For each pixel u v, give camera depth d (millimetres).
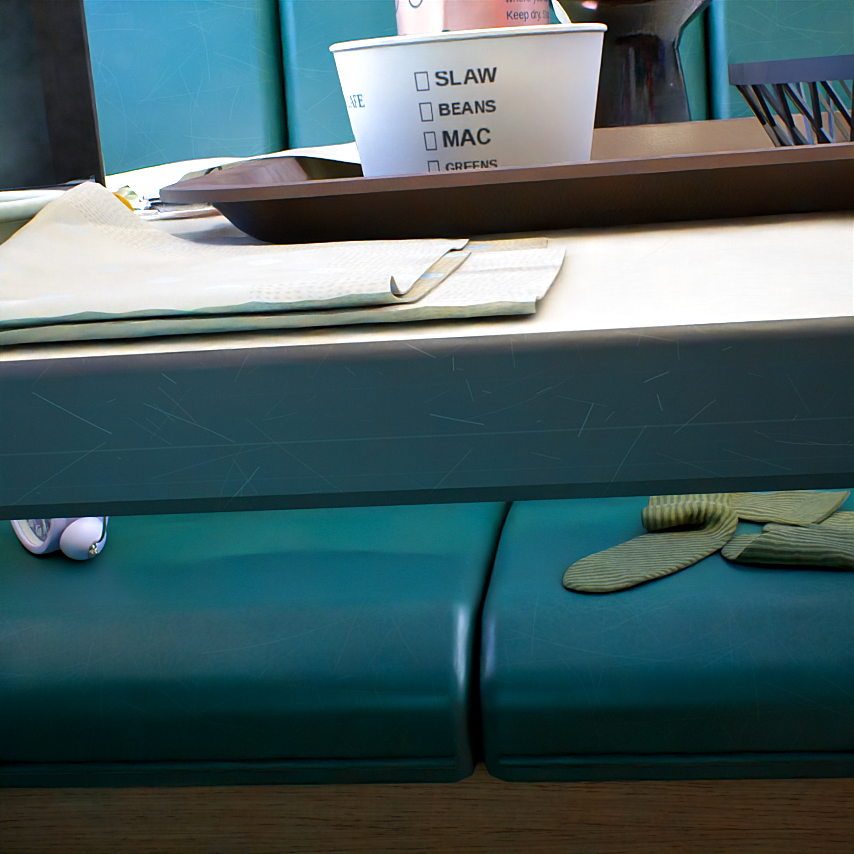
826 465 293
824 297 312
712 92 1303
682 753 970
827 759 954
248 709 997
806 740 956
